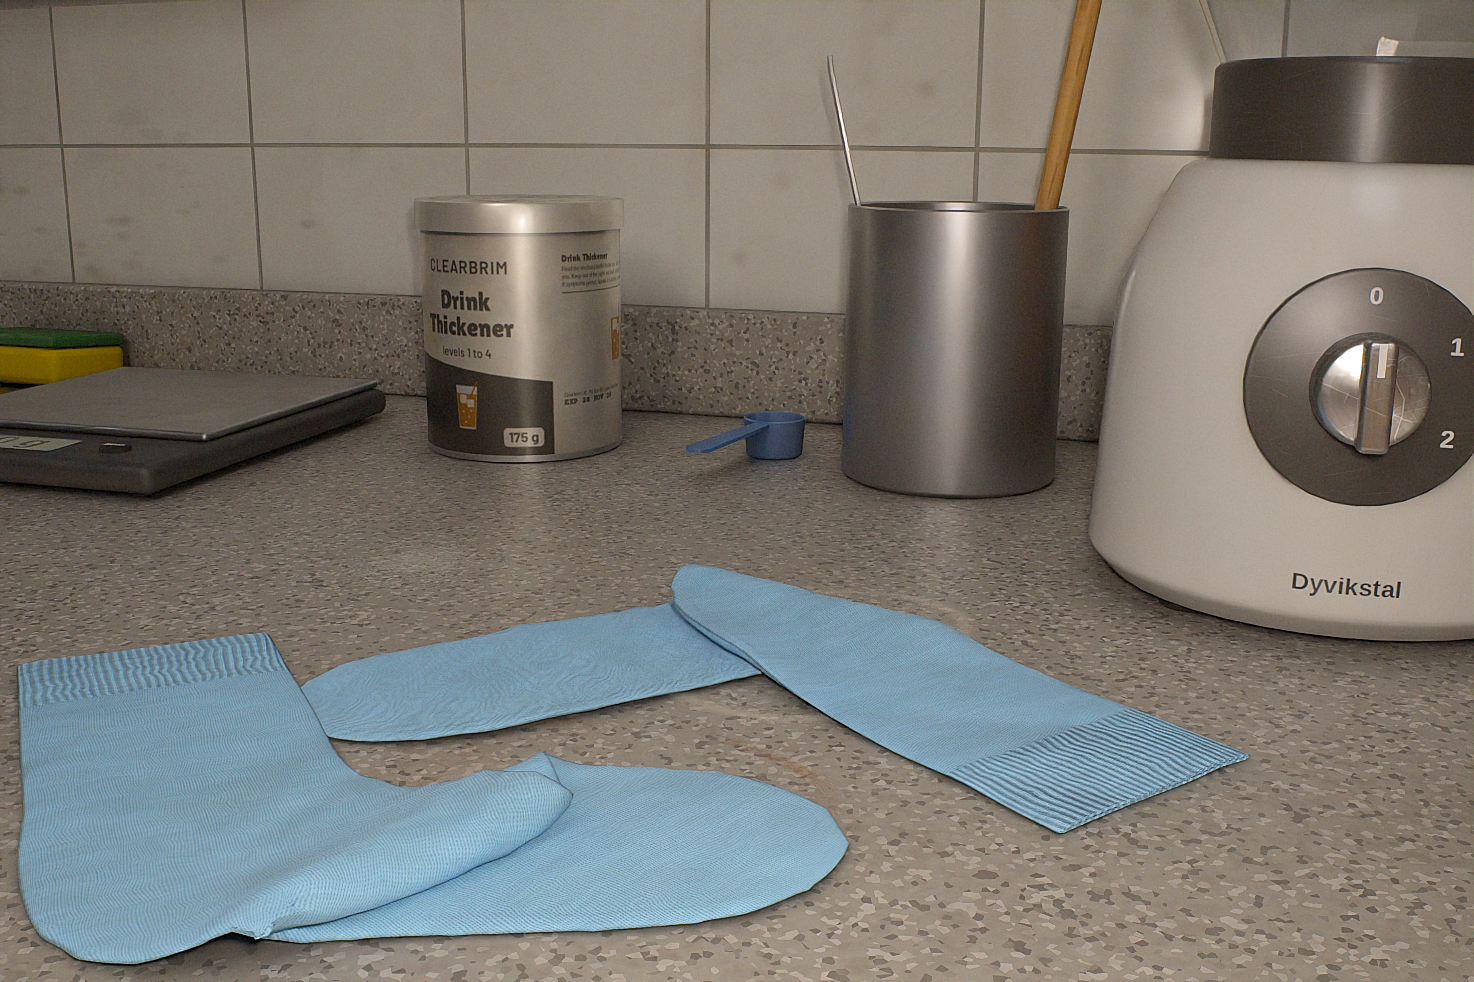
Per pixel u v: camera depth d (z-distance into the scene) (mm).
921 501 636
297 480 667
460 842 301
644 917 291
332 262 894
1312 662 442
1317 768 366
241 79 885
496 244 679
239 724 383
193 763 359
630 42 804
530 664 429
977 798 349
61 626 466
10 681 418
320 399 755
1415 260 426
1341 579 441
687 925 292
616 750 376
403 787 341
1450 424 423
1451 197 429
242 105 889
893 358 635
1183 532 469
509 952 282
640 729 389
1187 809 344
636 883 302
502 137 841
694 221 816
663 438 766
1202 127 723
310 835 319
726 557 550
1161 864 317
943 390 628
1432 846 325
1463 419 422
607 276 712
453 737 383
